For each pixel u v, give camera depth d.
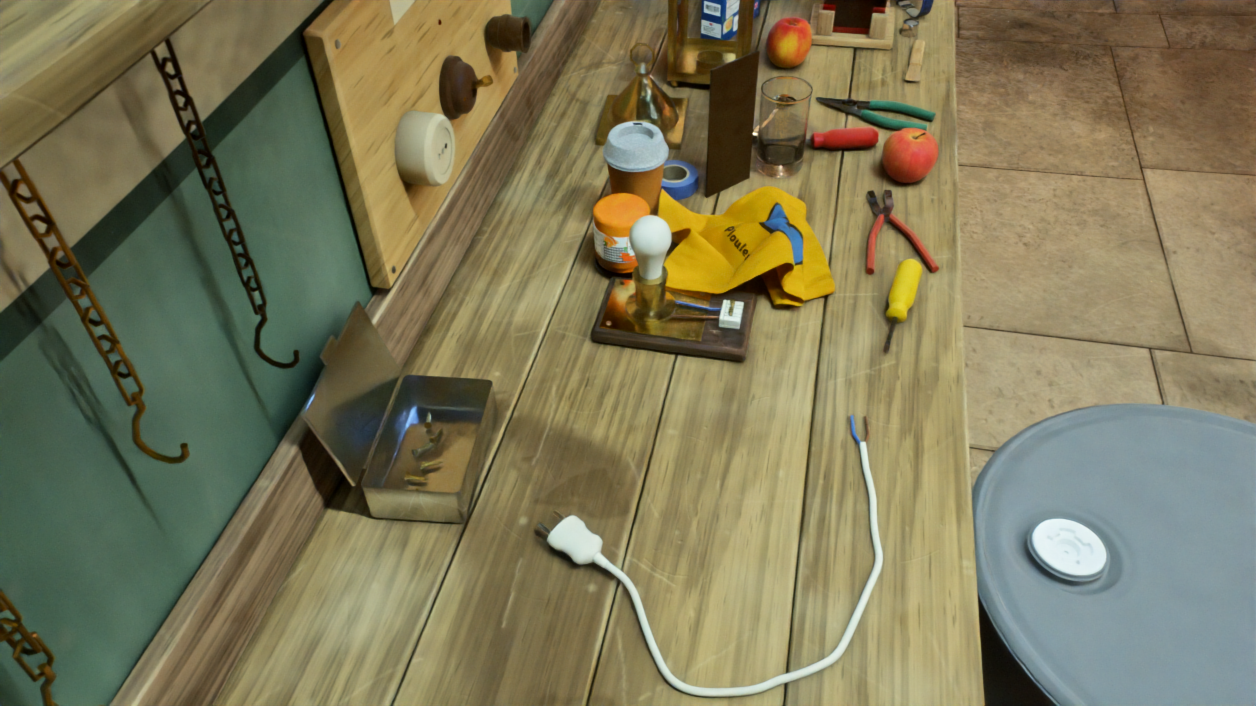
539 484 0.921
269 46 0.762
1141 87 3.125
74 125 0.583
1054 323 2.355
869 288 1.120
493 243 1.191
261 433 0.818
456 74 1.031
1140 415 1.156
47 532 0.604
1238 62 3.208
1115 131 2.951
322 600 0.836
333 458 0.839
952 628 0.809
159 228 0.663
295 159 0.815
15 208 0.551
